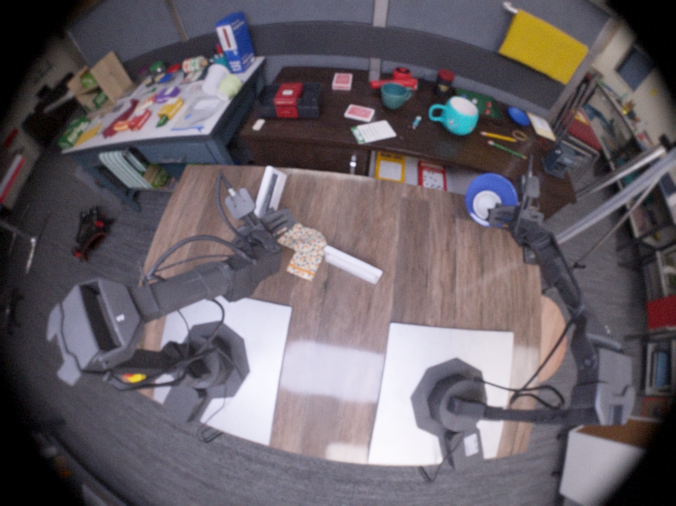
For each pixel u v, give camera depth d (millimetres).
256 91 1072
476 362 536
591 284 1342
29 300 1247
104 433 938
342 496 938
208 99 755
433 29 648
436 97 827
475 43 647
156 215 1558
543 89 699
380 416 498
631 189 261
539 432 997
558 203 744
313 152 825
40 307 1237
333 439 490
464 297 613
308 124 757
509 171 699
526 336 566
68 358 130
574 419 149
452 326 587
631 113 1099
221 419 486
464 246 665
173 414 435
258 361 544
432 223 690
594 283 1343
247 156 1479
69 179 1809
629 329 1168
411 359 546
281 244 668
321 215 699
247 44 742
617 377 131
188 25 667
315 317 600
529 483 851
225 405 500
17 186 1832
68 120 2466
